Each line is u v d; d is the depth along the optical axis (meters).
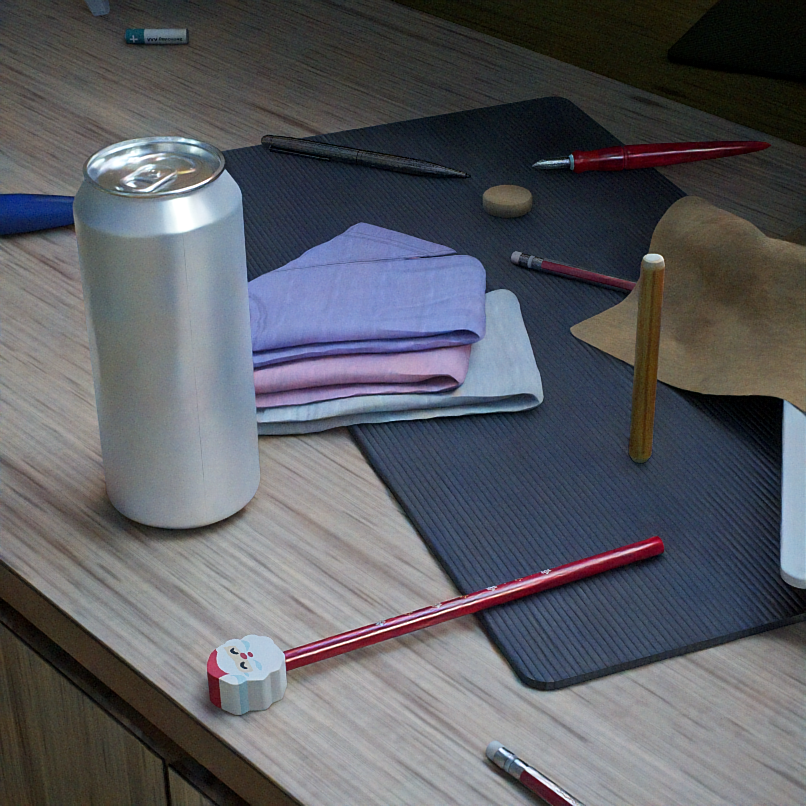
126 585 0.733
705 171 1.066
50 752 0.800
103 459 0.762
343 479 0.796
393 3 1.323
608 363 0.870
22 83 1.199
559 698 0.671
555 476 0.788
